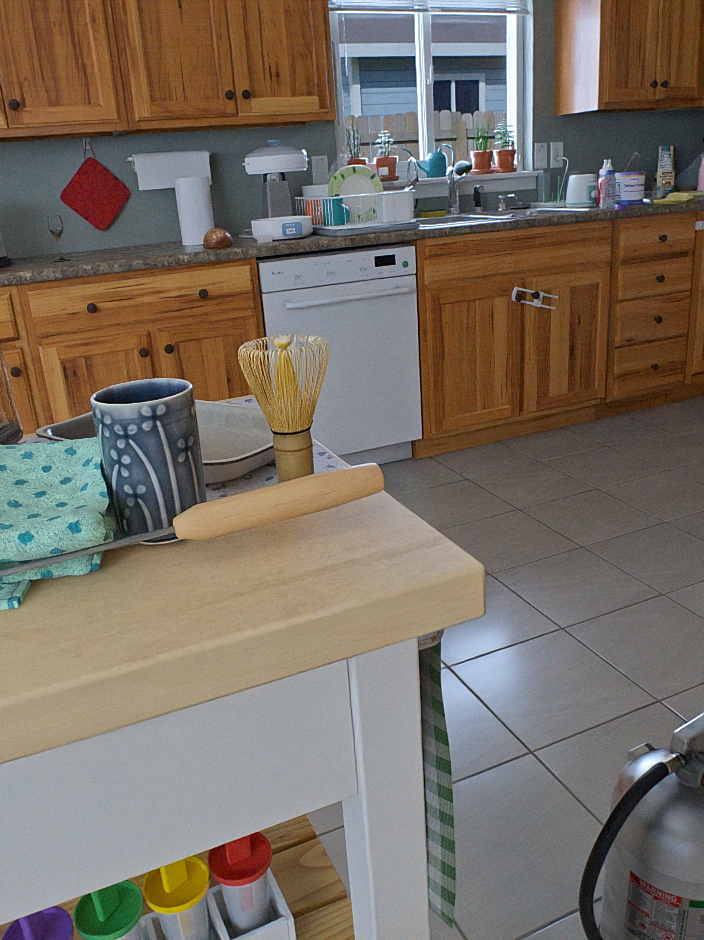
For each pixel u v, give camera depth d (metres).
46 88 2.460
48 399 2.476
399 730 0.478
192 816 0.443
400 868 0.517
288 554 0.468
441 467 3.088
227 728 0.434
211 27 2.597
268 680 0.404
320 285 2.721
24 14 2.373
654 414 3.528
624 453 3.093
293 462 0.541
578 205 3.311
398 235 2.757
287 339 0.521
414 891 0.530
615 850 0.948
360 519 0.508
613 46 3.213
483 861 1.321
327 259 2.700
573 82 3.399
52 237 2.887
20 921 0.578
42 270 2.337
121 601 0.428
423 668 0.636
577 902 1.232
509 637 1.949
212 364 2.643
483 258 2.928
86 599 0.433
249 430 0.683
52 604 0.430
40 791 0.399
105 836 0.424
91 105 2.523
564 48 3.405
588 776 1.487
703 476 2.819
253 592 0.428
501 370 3.122
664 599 2.061
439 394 3.031
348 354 2.846
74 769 0.403
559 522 2.546
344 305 2.781
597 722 1.629
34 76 2.436
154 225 3.019
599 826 1.372
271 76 2.722
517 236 2.964
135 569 0.463
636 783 0.872
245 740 0.441
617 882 0.953
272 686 0.437
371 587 0.424
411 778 0.495
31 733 0.360
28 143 2.761
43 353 2.409
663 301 3.342
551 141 3.598
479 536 2.492
